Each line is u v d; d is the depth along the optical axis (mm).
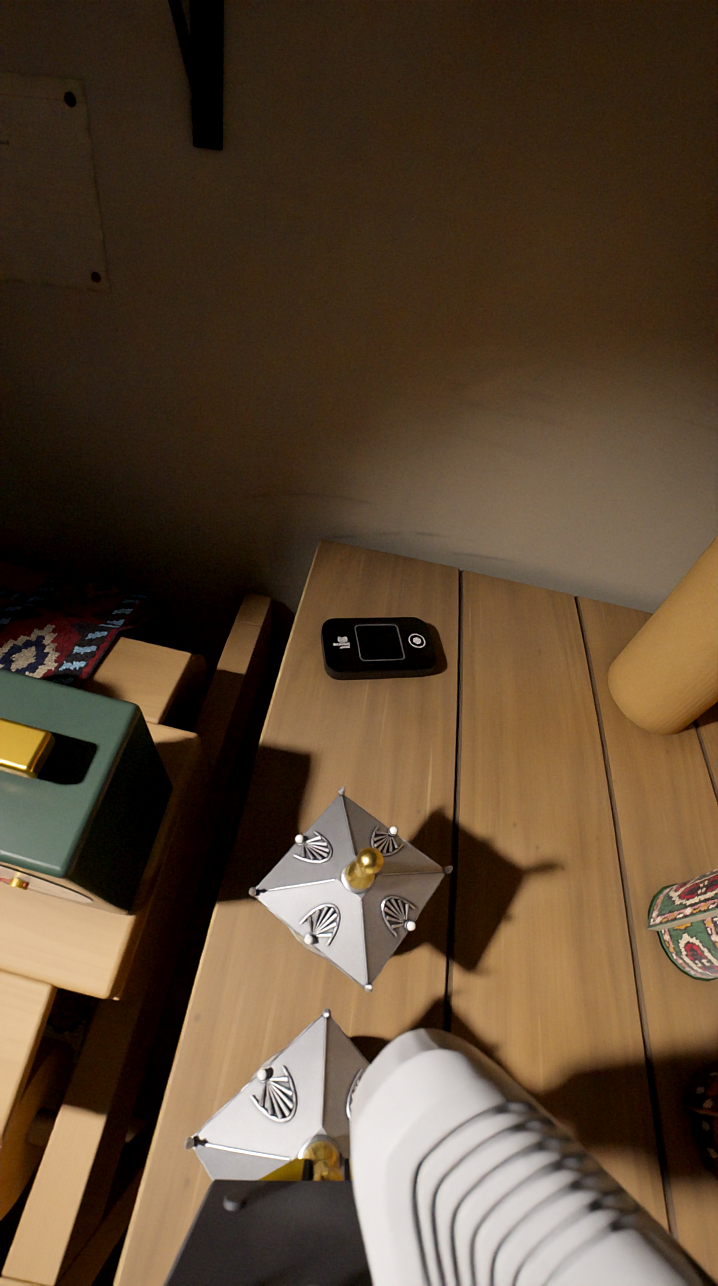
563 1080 255
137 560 636
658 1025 281
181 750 382
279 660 761
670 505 481
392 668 434
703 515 483
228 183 322
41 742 219
